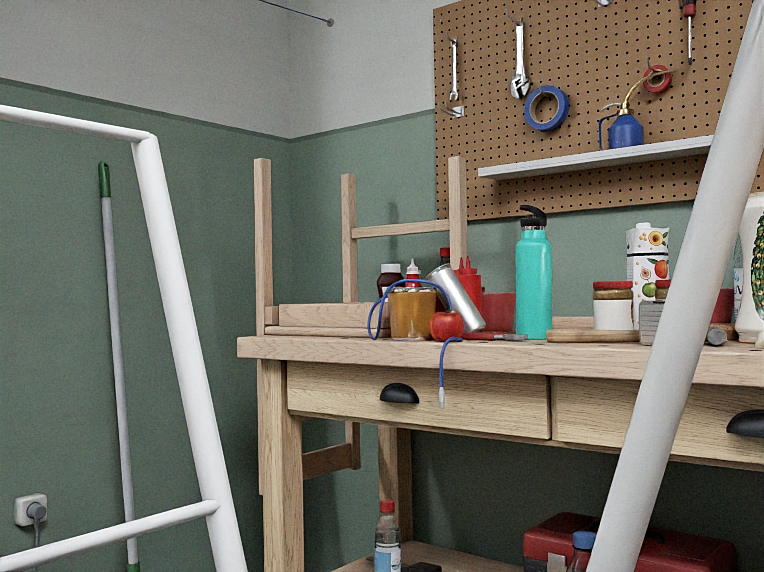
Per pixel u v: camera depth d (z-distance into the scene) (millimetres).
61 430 1887
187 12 2225
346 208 2153
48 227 1874
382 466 2146
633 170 1775
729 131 207
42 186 1865
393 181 2260
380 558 1729
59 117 353
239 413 2341
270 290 1901
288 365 1768
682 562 1441
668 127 1724
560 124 1877
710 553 1480
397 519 2111
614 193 1804
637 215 1792
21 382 1811
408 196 2224
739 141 205
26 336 1824
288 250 2526
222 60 2324
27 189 1835
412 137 2215
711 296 213
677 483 1731
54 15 1901
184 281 377
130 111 2065
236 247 2349
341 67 2395
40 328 1851
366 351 1543
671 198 1719
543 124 1881
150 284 2101
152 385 2098
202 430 356
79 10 1954
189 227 2210
